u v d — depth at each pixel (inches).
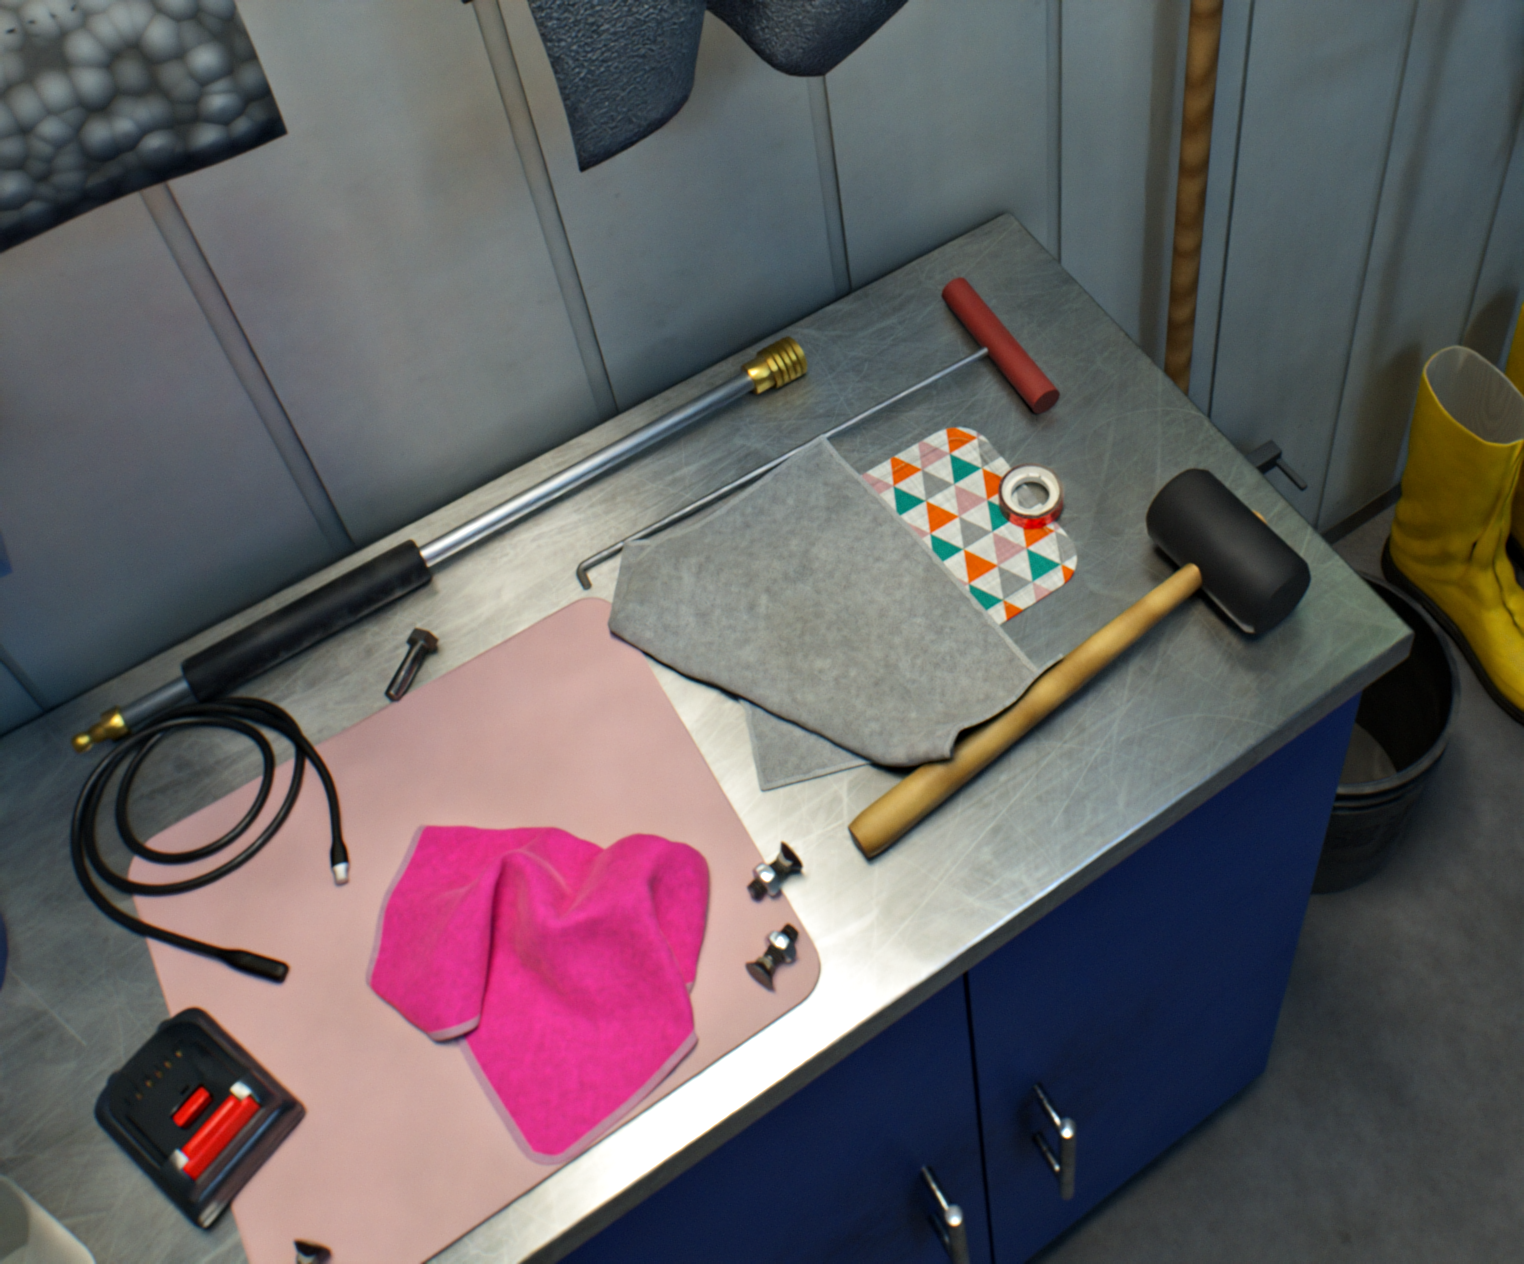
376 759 39.92
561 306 43.40
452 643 42.14
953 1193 49.36
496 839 38.20
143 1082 33.85
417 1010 35.43
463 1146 34.12
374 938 36.99
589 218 42.16
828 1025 35.58
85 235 34.50
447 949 35.73
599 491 45.09
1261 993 56.30
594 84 31.87
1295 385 70.33
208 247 36.34
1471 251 72.40
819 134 45.34
